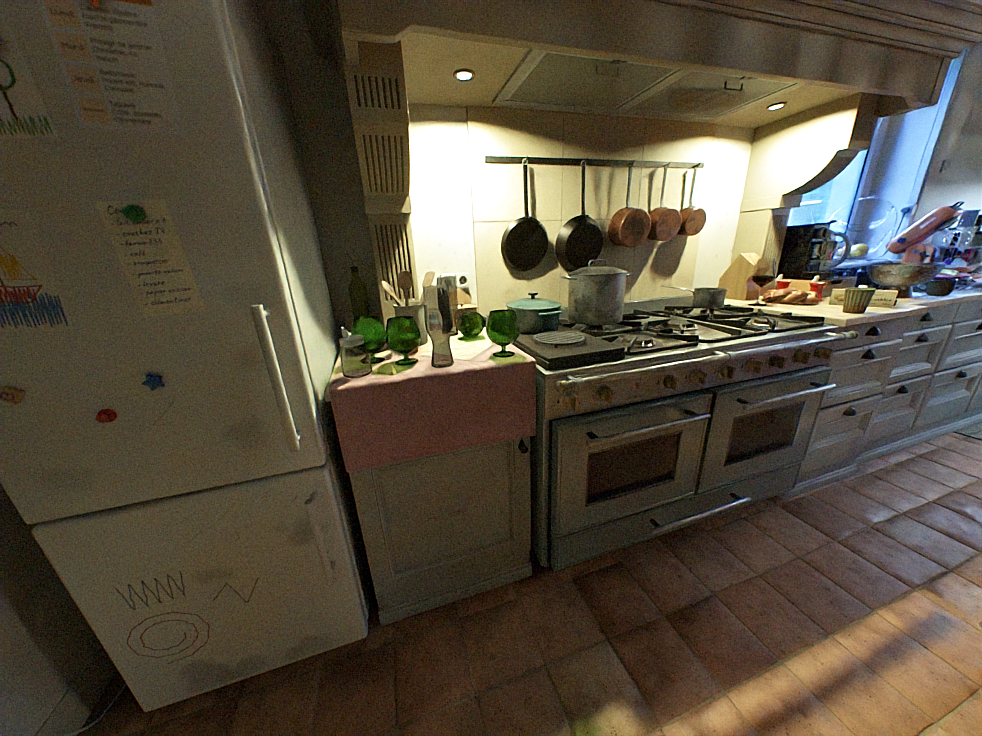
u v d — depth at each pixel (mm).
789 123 1603
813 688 934
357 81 866
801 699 913
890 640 1035
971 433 2052
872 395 1594
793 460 1448
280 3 1083
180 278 660
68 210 585
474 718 910
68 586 764
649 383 1102
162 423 725
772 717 882
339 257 1349
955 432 2073
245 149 633
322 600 983
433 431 963
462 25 758
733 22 944
